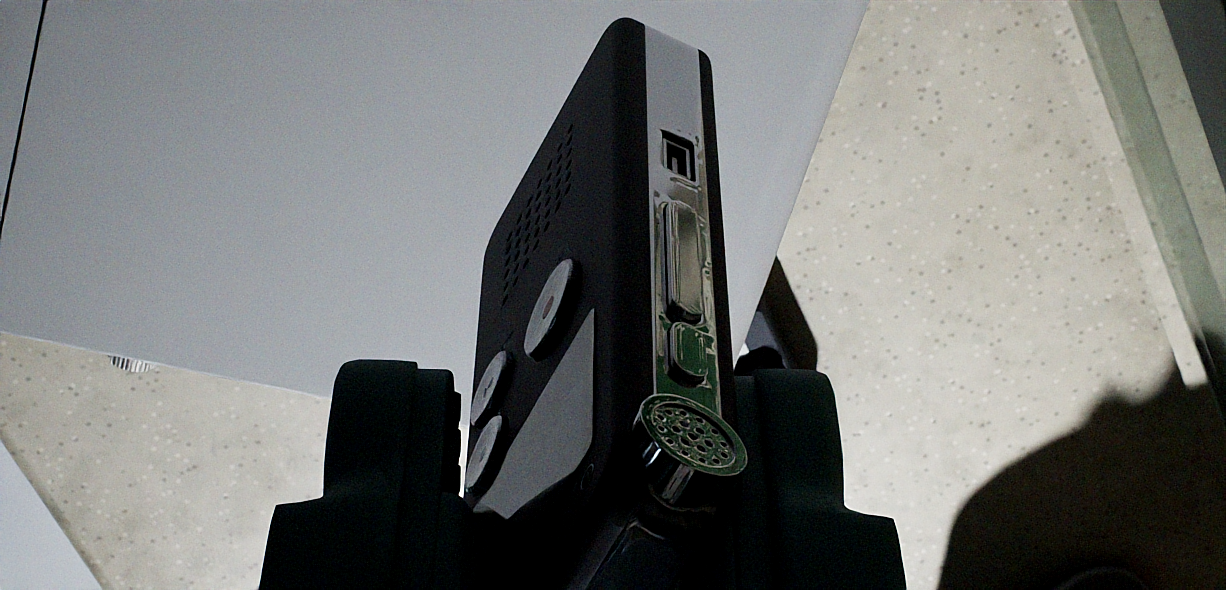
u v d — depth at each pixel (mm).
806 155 359
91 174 351
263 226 357
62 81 343
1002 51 515
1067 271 542
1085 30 514
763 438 229
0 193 351
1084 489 572
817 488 223
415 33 343
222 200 354
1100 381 558
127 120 347
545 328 255
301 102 347
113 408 544
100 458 550
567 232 269
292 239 358
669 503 218
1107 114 524
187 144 349
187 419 547
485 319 290
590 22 344
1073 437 565
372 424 228
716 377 234
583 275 255
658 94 277
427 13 342
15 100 344
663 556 220
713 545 217
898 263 539
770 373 238
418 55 345
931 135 524
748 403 234
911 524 574
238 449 552
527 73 347
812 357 549
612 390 227
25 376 539
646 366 230
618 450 219
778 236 366
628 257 245
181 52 342
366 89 347
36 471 551
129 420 546
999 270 541
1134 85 521
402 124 350
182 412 546
